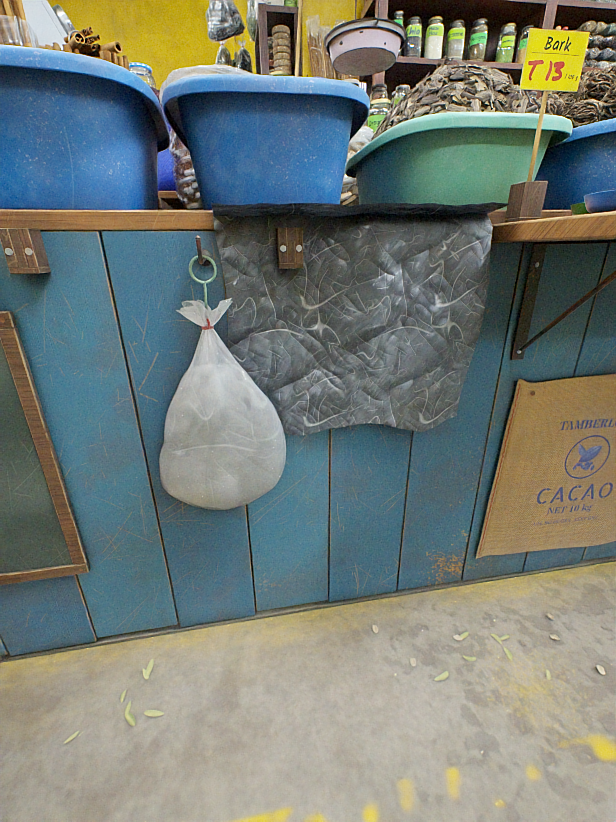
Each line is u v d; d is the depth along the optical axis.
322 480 0.729
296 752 0.610
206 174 0.585
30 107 0.466
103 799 0.563
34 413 0.579
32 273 0.492
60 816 0.547
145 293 0.554
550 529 0.870
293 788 0.570
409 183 0.639
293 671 0.726
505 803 0.553
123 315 0.560
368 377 0.626
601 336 0.717
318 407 0.663
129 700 0.684
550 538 0.882
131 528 0.696
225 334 0.596
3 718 0.663
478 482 0.804
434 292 0.584
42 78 0.456
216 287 0.568
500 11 2.671
